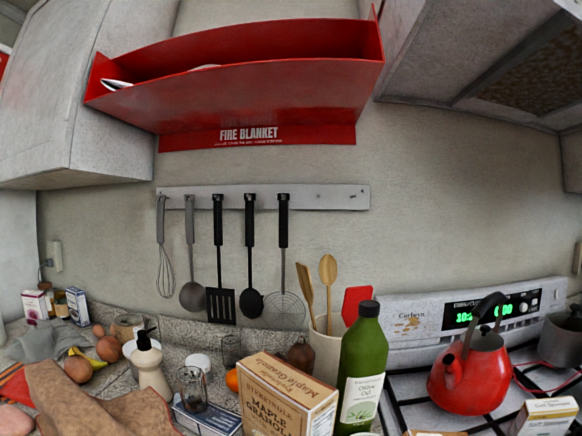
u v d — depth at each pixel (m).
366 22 0.344
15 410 0.182
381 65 0.303
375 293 0.603
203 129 0.624
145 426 0.279
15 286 0.559
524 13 0.160
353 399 0.317
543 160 0.514
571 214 0.498
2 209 0.520
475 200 0.559
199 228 0.651
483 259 0.561
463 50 0.311
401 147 0.581
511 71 0.301
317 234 0.615
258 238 0.633
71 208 0.714
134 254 0.681
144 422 0.283
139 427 0.269
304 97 0.439
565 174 0.487
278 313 0.581
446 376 0.327
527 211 0.533
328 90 0.404
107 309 0.686
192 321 0.649
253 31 0.389
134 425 0.266
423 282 0.586
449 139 0.563
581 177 0.409
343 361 0.343
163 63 0.467
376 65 0.305
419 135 0.573
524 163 0.528
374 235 0.598
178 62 0.474
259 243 0.633
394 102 0.571
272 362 0.322
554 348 0.309
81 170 0.397
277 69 0.336
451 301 0.518
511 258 0.547
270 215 0.627
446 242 0.575
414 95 0.542
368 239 0.601
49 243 0.701
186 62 0.479
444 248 0.576
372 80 0.352
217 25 0.625
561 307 0.449
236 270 0.643
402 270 0.592
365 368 0.315
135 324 0.584
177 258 0.662
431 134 0.569
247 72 0.343
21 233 0.612
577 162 0.421
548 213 0.519
